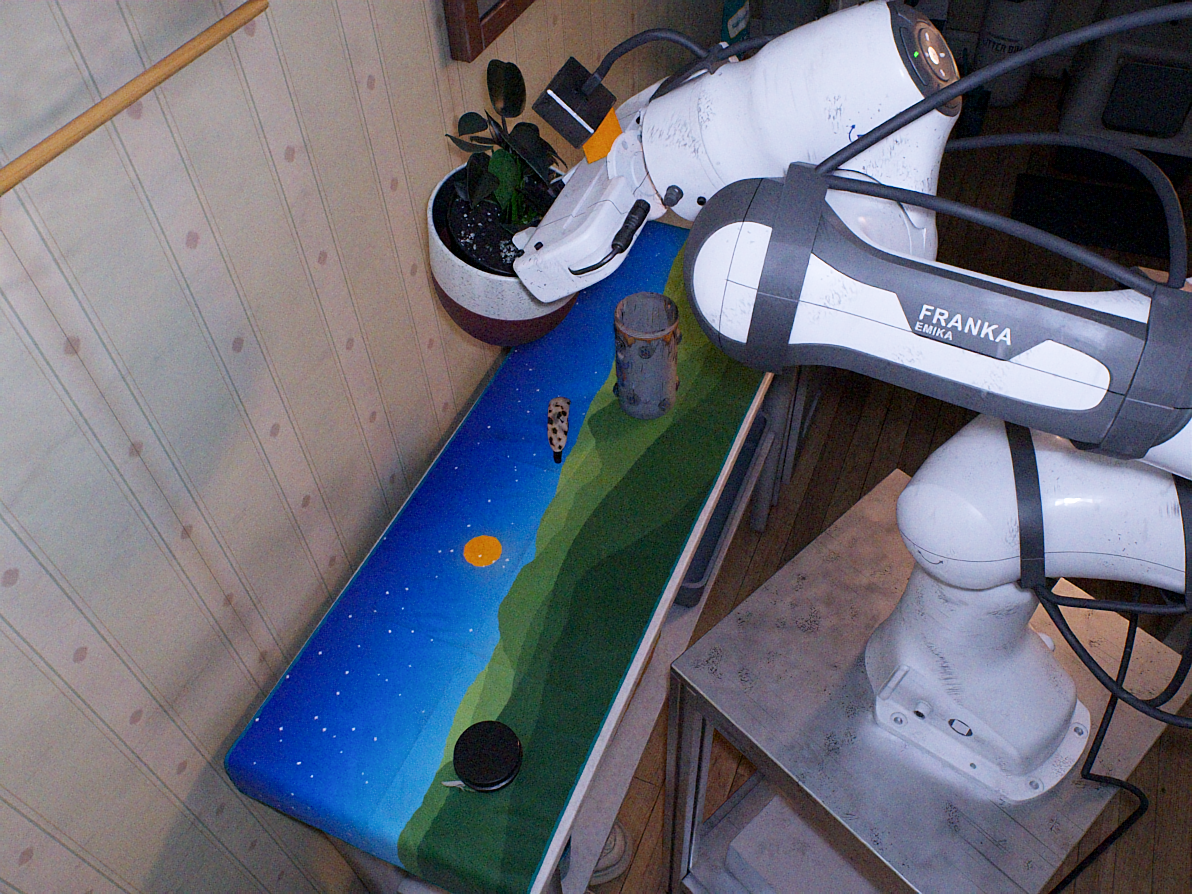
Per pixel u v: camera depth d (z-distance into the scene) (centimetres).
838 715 97.2
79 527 71.7
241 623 94.5
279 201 82.2
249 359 84.4
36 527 68.1
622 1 138.6
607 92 64.6
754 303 48.6
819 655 101.8
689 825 132.0
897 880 87.7
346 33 84.1
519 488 116.2
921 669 90.6
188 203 72.7
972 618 83.0
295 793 92.7
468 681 99.4
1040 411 44.6
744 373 127.5
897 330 46.5
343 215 91.2
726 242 49.1
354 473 106.4
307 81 81.2
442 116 102.5
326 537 104.7
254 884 111.6
